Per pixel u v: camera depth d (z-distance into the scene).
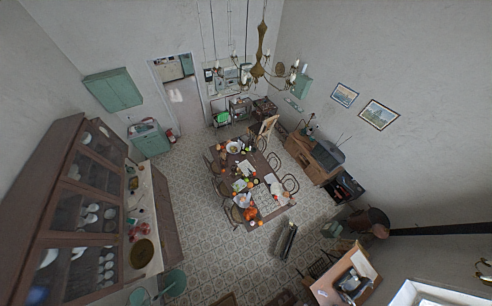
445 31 0.976
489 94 0.888
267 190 2.078
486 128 0.945
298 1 2.064
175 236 2.033
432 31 1.038
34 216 0.628
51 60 1.345
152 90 2.524
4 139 0.782
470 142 1.043
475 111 0.972
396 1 1.159
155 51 2.073
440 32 1.001
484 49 0.846
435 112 1.194
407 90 1.336
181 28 1.998
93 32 1.564
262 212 1.869
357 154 2.145
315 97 2.553
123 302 1.156
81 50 1.628
